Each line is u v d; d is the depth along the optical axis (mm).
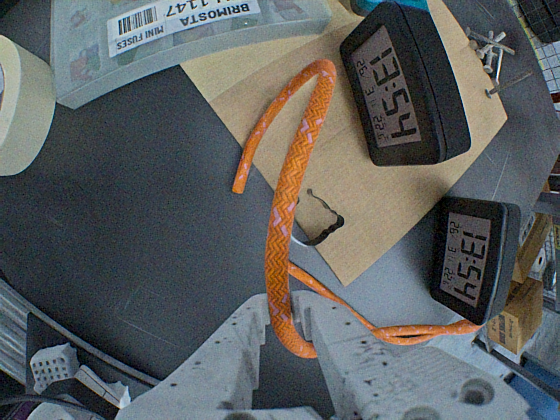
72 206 170
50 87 145
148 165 180
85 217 174
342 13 185
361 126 200
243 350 62
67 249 173
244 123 184
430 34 117
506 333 1049
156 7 130
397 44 122
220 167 189
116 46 129
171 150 182
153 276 189
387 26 122
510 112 239
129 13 127
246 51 178
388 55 138
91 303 181
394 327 165
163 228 187
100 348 186
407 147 151
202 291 197
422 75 118
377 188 208
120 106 169
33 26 136
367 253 213
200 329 201
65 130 162
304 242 198
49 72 144
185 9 134
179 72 175
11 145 119
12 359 157
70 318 178
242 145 186
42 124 146
